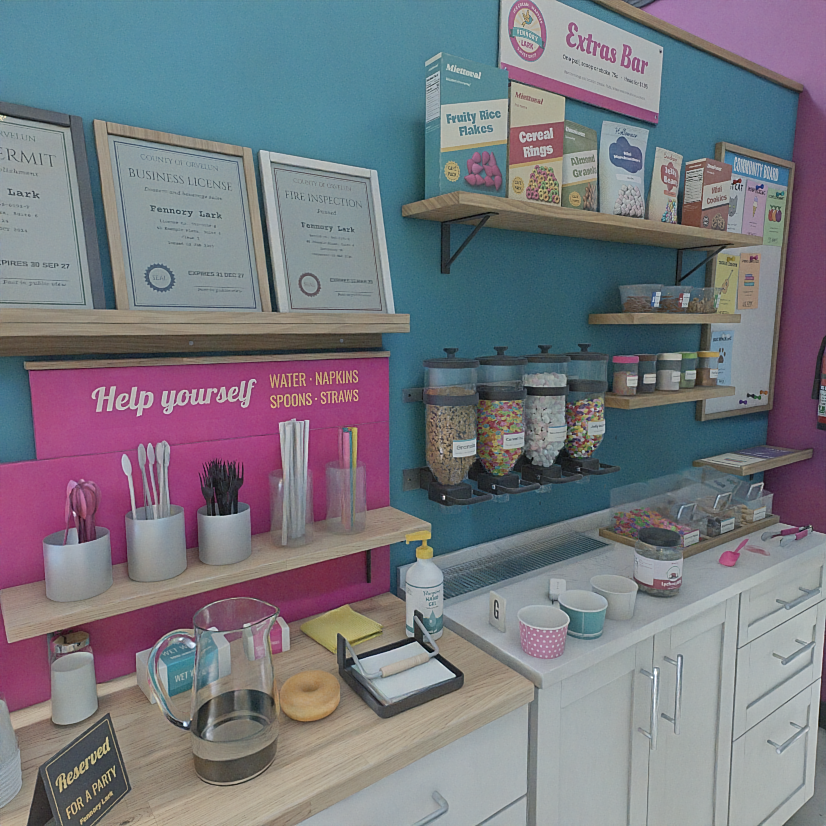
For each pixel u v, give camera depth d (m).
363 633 1.194
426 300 1.402
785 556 1.634
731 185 2.060
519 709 1.059
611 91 1.671
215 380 1.116
